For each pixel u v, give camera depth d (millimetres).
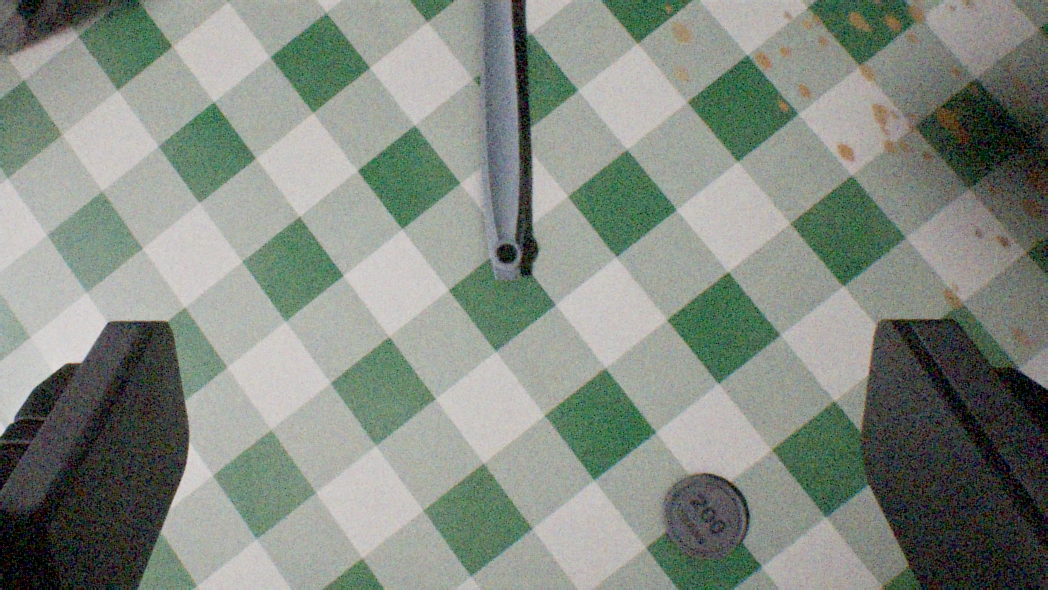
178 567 330
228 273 340
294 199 340
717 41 329
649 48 332
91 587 98
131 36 354
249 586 326
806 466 311
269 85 346
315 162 341
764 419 314
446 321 329
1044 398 100
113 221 347
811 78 324
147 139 349
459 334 328
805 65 325
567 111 332
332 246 336
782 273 318
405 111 339
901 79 321
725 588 309
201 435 334
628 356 321
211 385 336
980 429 91
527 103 334
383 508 324
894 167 318
